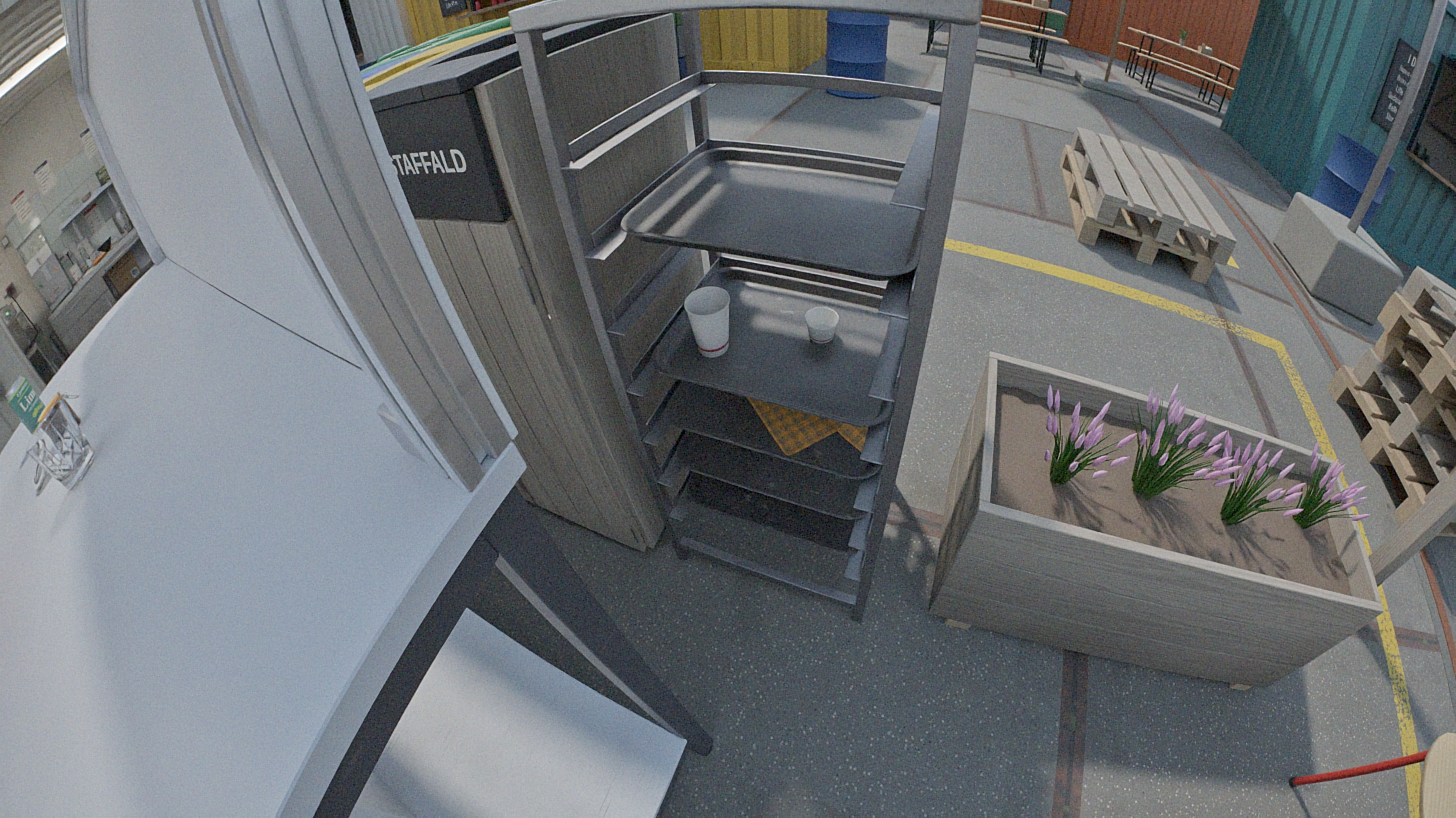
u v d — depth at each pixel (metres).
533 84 0.459
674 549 1.229
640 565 1.198
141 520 0.201
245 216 0.239
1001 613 0.986
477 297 0.708
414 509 0.234
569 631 0.382
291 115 0.106
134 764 0.096
